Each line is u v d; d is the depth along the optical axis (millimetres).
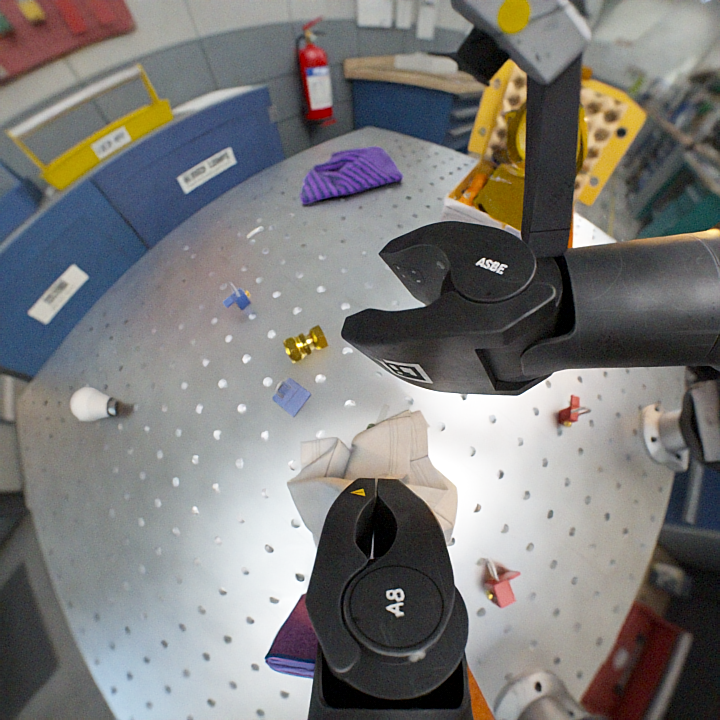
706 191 724
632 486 230
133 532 235
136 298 410
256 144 642
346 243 422
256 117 566
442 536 103
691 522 365
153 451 286
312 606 68
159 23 330
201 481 272
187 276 419
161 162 462
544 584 197
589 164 308
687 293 50
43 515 227
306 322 359
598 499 232
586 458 258
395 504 132
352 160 492
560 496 243
